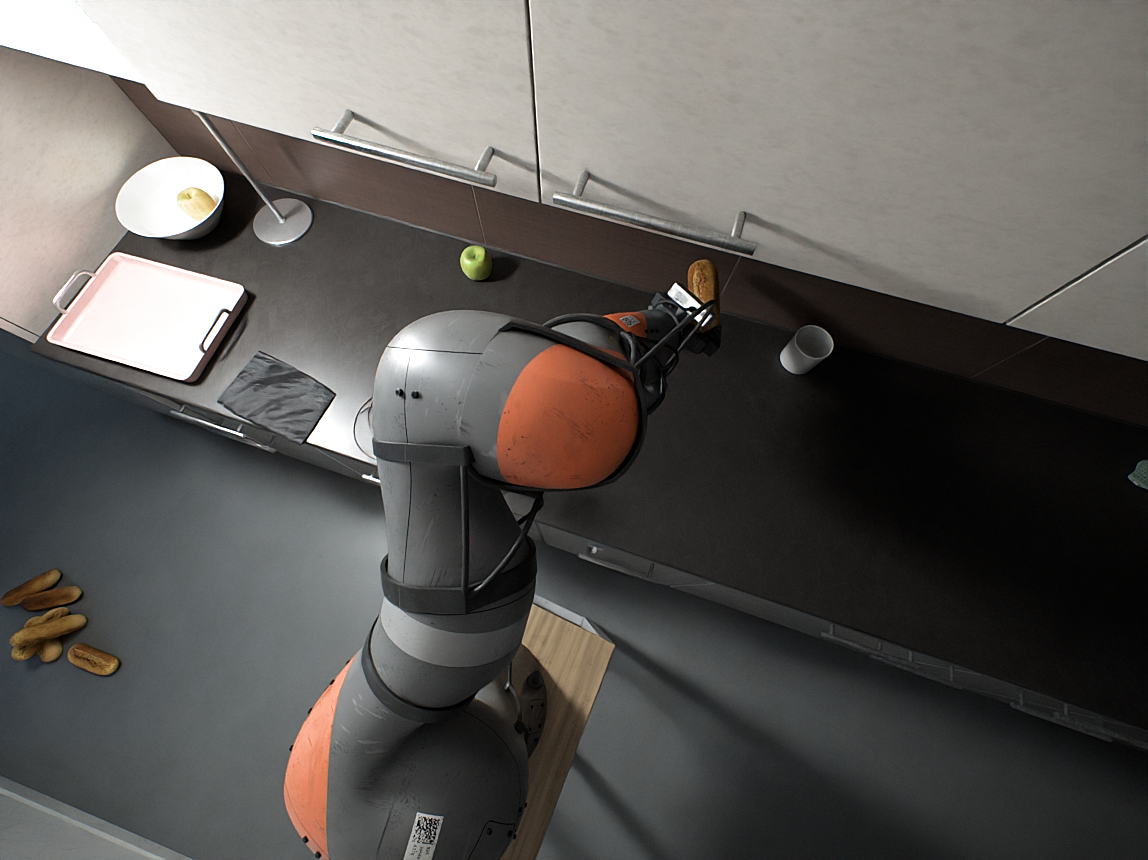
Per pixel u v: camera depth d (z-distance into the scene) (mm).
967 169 367
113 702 1619
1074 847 1503
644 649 1684
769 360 1124
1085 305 441
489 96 440
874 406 1085
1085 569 965
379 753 424
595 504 1002
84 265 1174
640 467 1031
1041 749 1591
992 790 1551
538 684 841
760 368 1116
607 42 366
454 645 389
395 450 382
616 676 1654
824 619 932
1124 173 338
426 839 422
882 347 1105
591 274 1201
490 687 652
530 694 798
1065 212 373
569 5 352
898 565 964
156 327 1134
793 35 325
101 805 1521
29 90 994
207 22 467
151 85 574
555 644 875
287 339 1134
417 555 387
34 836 1386
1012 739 1600
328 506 1852
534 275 1203
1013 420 1075
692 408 1080
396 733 420
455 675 397
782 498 1010
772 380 1106
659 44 356
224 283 1150
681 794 1539
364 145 490
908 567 963
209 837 1494
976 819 1524
